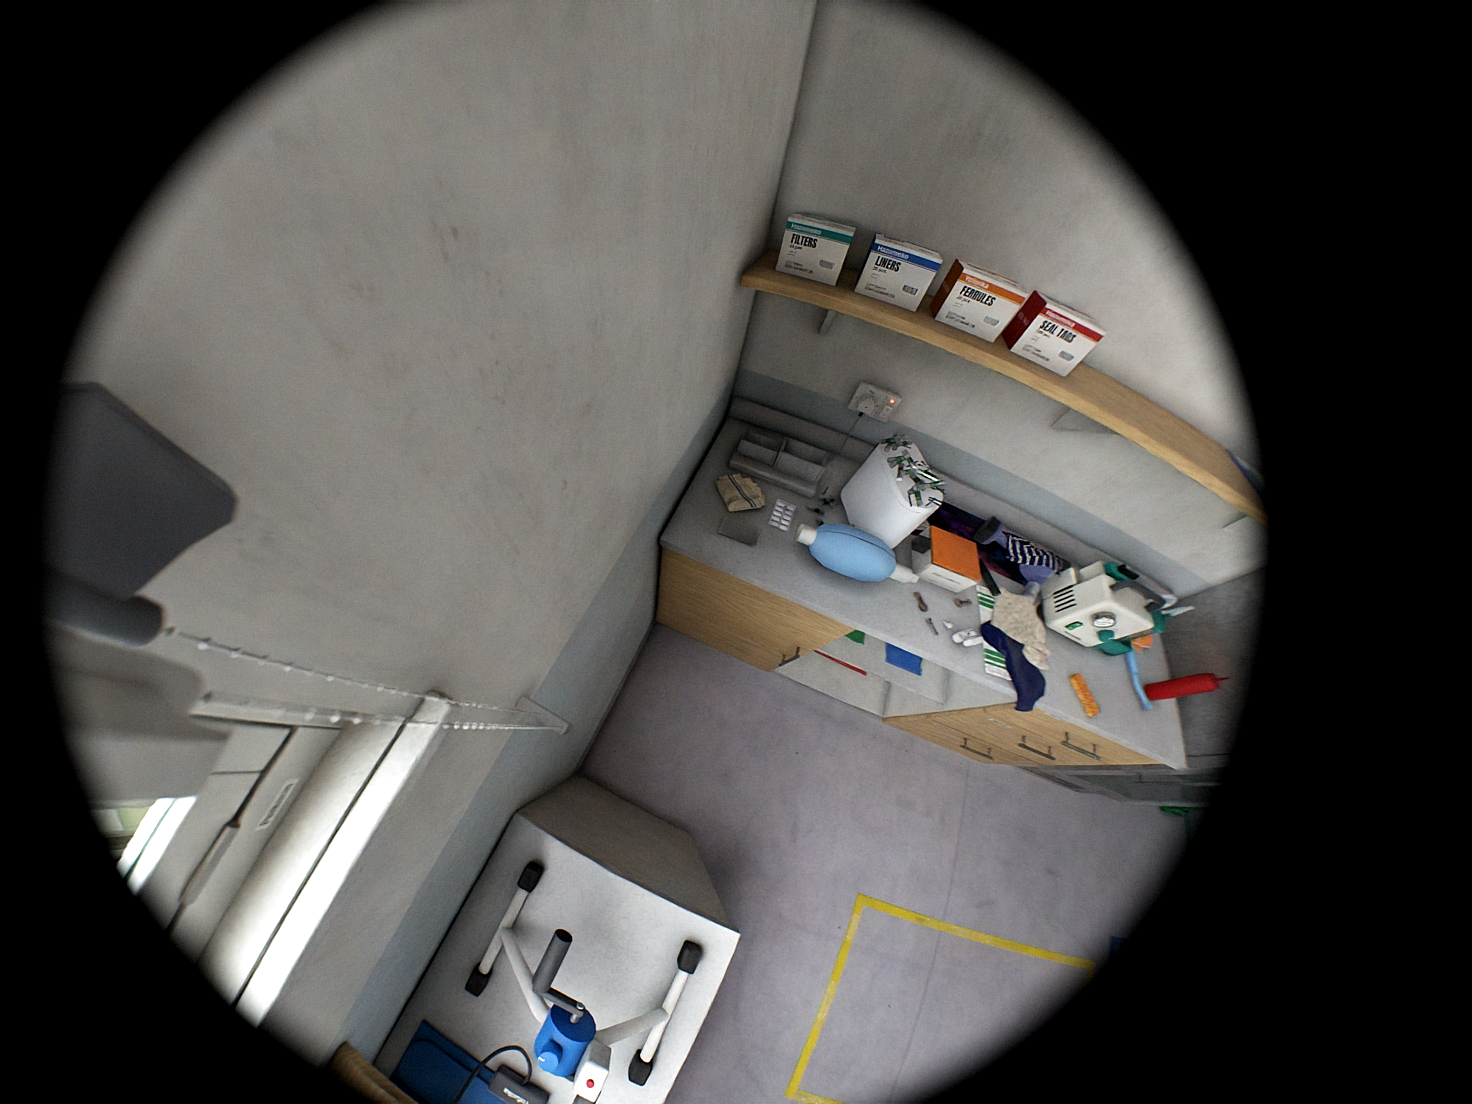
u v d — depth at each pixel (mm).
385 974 326
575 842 662
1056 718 676
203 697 59
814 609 796
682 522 896
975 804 1193
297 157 68
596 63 133
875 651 1118
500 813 569
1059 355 436
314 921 160
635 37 140
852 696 1374
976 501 907
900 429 889
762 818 1229
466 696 319
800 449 946
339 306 105
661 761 1350
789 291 554
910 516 686
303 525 128
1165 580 698
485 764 423
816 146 485
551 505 335
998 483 841
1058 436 654
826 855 1143
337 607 158
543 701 556
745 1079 721
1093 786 881
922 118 376
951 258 527
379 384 136
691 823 1224
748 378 1004
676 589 1142
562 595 455
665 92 189
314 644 151
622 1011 461
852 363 816
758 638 1167
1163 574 692
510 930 513
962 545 768
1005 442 747
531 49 103
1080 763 795
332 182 80
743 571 822
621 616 876
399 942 341
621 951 522
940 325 503
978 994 789
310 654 150
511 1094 349
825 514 918
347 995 248
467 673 306
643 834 939
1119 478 621
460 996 455
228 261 68
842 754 1350
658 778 1315
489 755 425
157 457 51
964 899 996
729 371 884
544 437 277
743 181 402
